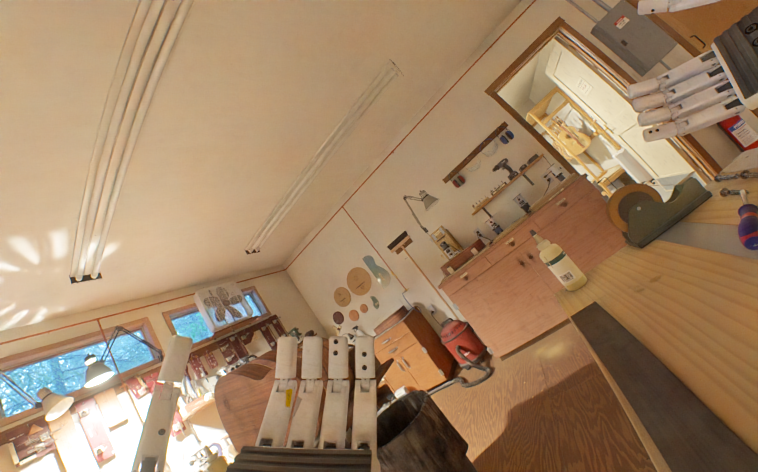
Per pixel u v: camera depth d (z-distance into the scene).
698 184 0.455
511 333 2.133
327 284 3.741
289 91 1.665
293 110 1.817
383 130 2.794
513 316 2.115
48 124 0.944
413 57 2.123
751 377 0.170
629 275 0.467
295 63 1.525
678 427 0.185
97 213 1.388
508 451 1.300
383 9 1.570
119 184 1.328
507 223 2.614
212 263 2.762
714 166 1.769
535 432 1.287
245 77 1.401
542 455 1.127
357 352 0.186
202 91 1.310
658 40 1.790
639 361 0.282
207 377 2.373
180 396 2.117
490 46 2.465
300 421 0.159
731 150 1.704
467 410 1.942
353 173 3.168
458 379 2.465
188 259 2.422
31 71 0.778
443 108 2.789
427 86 2.613
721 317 0.239
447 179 2.819
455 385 2.470
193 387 2.235
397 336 2.757
